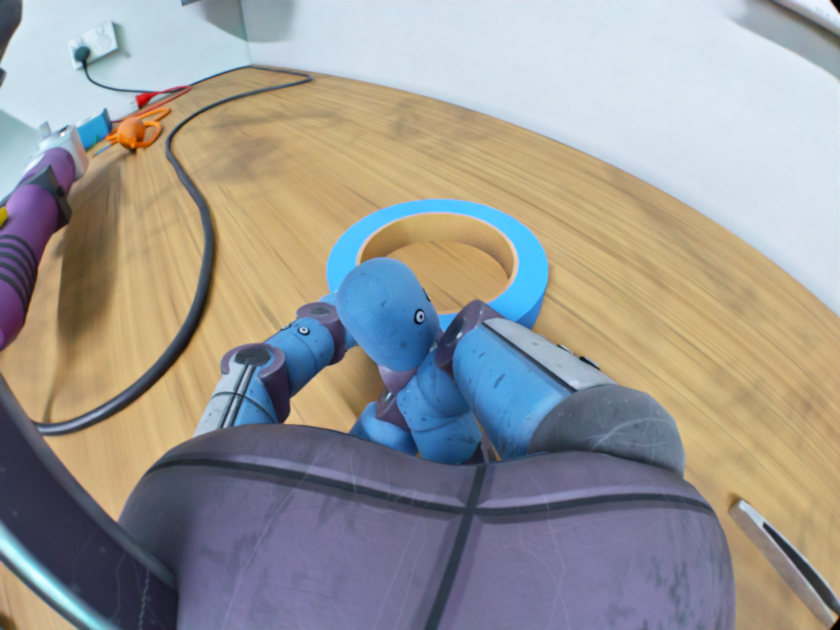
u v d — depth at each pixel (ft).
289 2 1.833
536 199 0.820
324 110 1.371
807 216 0.540
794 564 0.243
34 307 0.705
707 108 0.648
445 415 0.314
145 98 2.246
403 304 0.283
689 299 0.591
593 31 0.771
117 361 0.569
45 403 0.502
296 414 0.495
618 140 0.915
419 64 1.372
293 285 0.669
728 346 0.513
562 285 0.630
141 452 0.451
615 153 0.946
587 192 0.840
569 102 0.974
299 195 0.891
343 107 1.374
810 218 0.534
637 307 0.586
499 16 0.965
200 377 0.541
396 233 0.692
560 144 1.039
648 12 0.615
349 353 0.560
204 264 0.697
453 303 0.616
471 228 0.684
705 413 0.441
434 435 0.318
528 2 0.857
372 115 1.270
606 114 0.900
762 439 0.392
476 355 0.223
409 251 0.712
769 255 0.678
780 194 0.586
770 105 0.500
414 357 0.308
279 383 0.315
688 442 0.417
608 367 0.513
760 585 0.254
